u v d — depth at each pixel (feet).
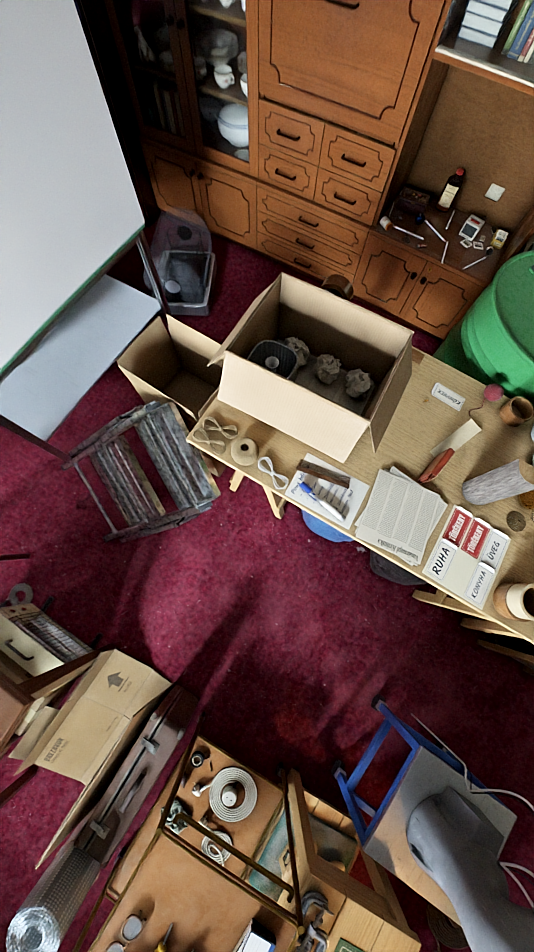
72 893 3.029
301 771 4.501
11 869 4.065
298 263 6.432
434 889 2.955
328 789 4.442
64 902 2.915
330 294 2.666
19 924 2.749
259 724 4.663
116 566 5.234
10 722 2.487
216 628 5.020
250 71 4.169
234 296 6.752
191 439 3.189
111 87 4.974
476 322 3.550
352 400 3.306
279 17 3.563
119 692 4.571
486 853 2.590
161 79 5.141
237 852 2.533
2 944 3.830
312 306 2.892
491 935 1.989
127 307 5.716
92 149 3.160
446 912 2.902
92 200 3.463
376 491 3.052
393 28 3.207
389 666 4.914
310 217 5.557
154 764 3.552
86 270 3.887
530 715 4.738
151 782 3.502
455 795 3.073
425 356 3.517
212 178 5.828
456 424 3.301
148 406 3.735
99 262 3.985
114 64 4.820
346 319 2.822
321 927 2.669
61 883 3.036
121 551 5.301
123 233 4.053
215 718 4.672
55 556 5.248
